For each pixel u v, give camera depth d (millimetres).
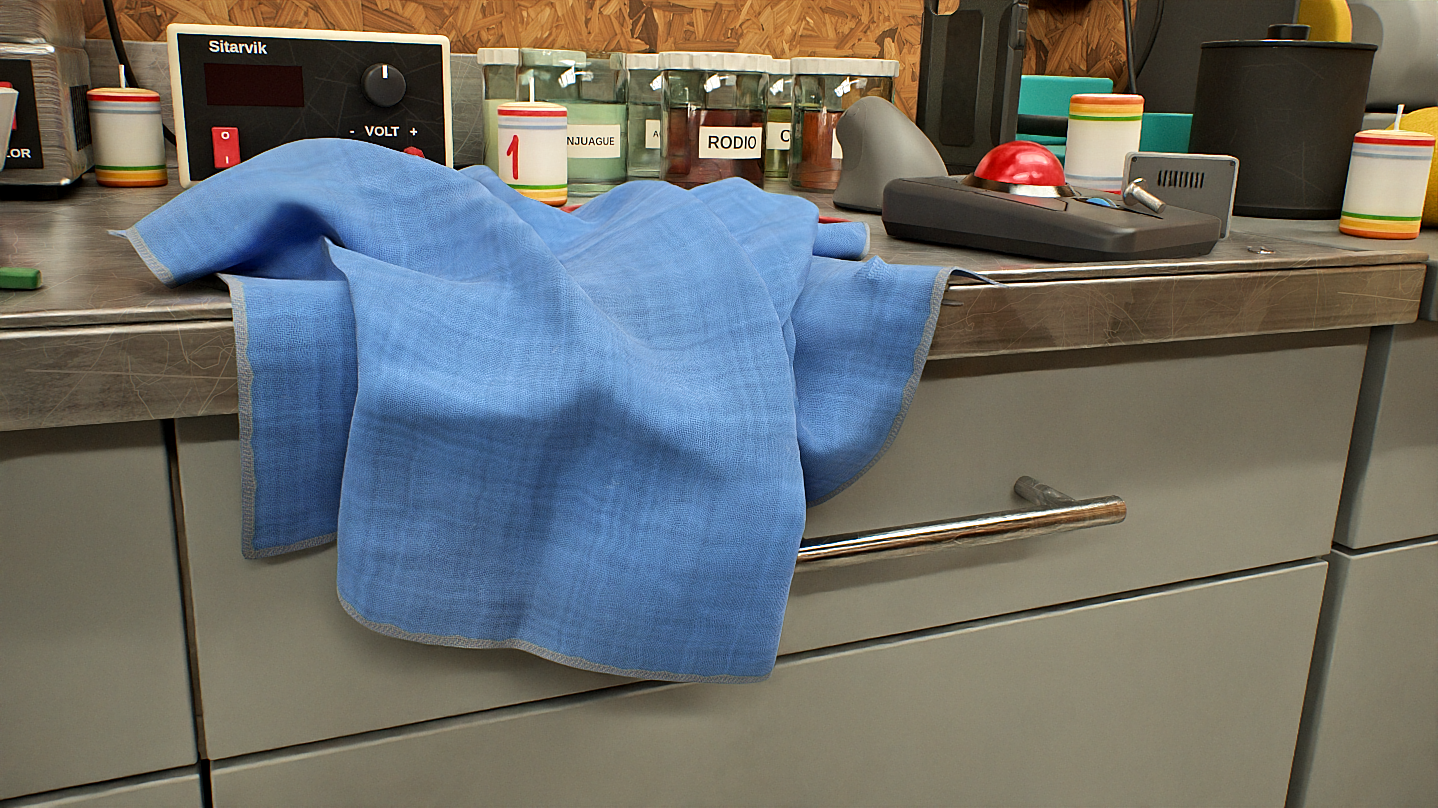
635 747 462
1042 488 493
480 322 363
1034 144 557
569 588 375
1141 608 559
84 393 331
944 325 445
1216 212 600
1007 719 541
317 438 361
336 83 647
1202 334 500
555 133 655
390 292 354
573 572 374
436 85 668
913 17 1074
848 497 473
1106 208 527
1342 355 571
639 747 463
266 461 356
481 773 437
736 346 381
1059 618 538
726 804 488
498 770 440
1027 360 492
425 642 371
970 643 520
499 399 345
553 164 658
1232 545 574
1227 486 561
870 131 682
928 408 478
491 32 927
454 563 367
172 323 336
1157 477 541
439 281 368
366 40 649
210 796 849
